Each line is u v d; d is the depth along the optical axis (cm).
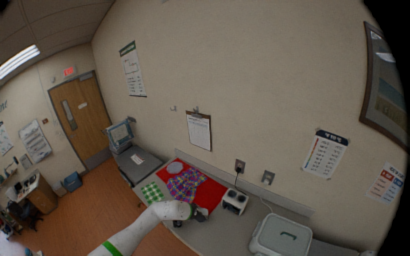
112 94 216.9
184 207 61.7
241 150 86.4
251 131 74.5
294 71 42.4
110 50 147.5
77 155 245.8
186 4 56.0
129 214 179.9
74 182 220.8
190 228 79.8
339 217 40.3
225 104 78.5
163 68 98.8
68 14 65.9
